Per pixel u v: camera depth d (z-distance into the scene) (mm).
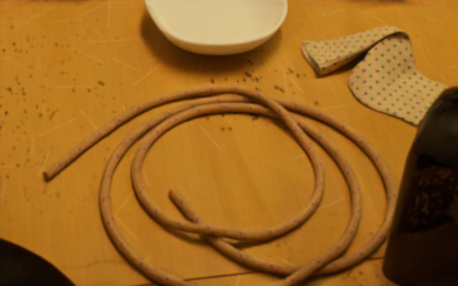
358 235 825
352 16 1040
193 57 984
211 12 1022
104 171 858
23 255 607
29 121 911
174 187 847
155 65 973
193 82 957
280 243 817
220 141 900
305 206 836
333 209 845
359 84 951
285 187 862
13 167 868
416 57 995
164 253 805
